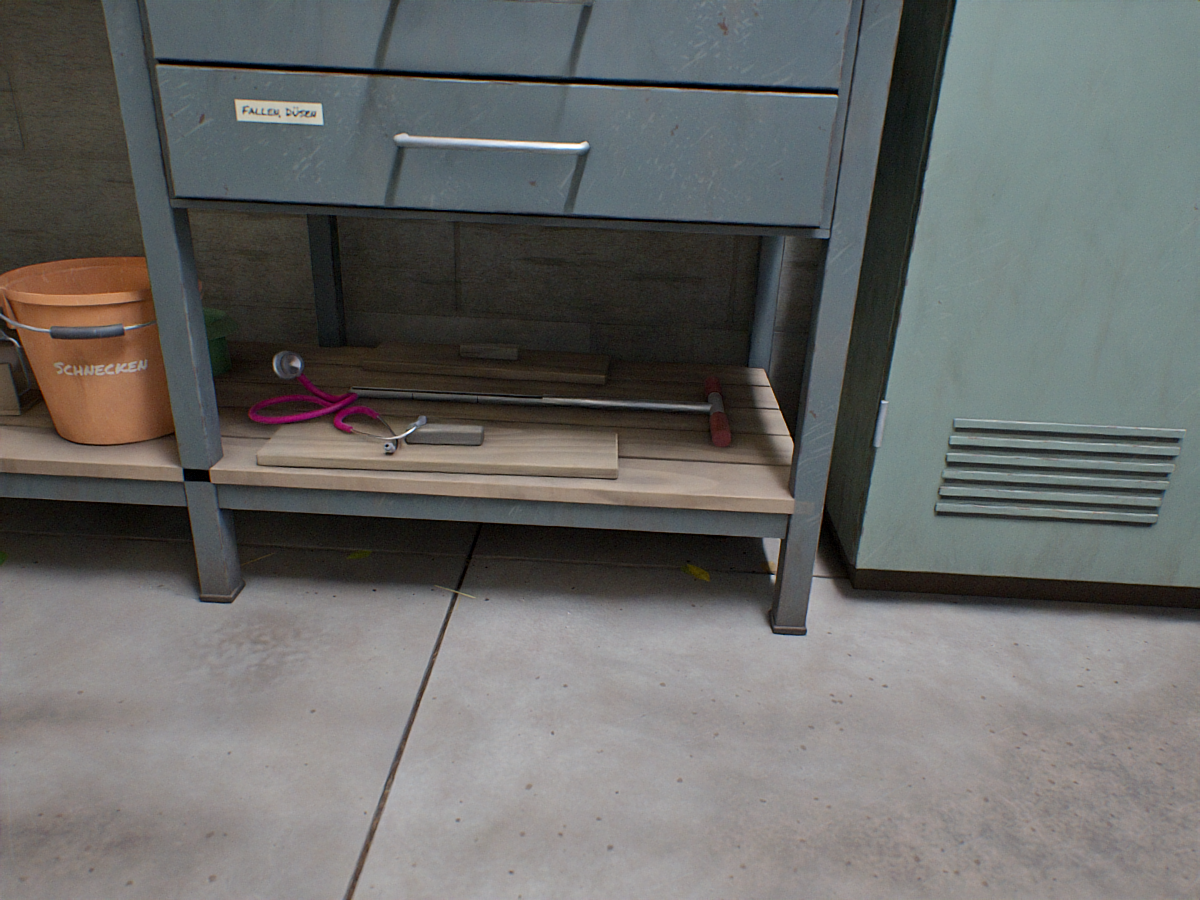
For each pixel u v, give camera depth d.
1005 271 1.049
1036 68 0.962
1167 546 1.183
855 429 1.242
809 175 0.931
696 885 0.814
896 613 1.237
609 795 0.909
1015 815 0.907
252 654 1.099
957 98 0.977
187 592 1.218
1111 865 0.855
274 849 0.834
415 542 1.366
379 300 1.641
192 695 1.026
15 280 1.161
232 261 1.624
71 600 1.191
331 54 0.905
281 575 1.266
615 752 0.966
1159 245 1.030
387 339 1.670
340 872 0.813
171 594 1.212
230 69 0.916
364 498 1.132
